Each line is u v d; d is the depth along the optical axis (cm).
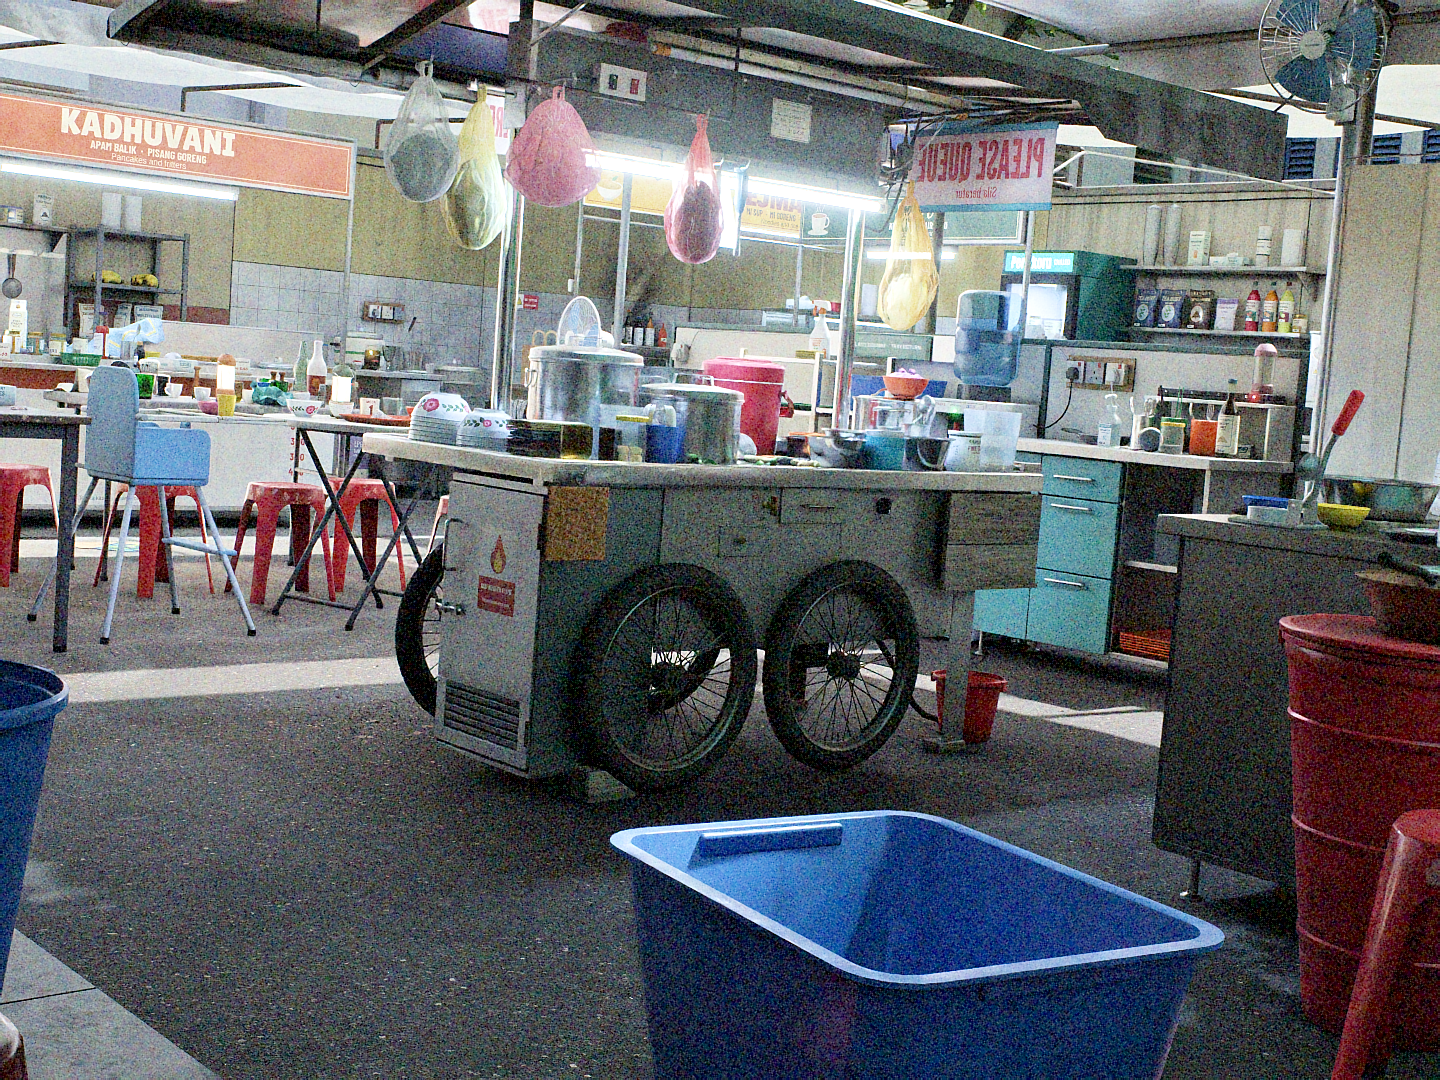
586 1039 285.0
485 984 306.0
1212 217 1122.3
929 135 579.4
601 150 476.5
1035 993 113.3
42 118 890.6
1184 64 719.1
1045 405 756.5
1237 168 525.2
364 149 1277.9
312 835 389.8
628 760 443.5
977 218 943.0
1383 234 525.9
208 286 1217.1
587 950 327.5
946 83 564.6
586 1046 282.1
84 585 734.5
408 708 534.2
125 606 687.8
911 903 147.5
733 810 439.8
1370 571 326.5
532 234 1379.2
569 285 1099.5
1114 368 726.4
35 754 154.9
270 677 566.7
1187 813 385.8
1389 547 348.7
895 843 148.3
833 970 109.3
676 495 451.8
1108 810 469.2
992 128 560.3
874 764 504.4
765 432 518.3
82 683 535.6
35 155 890.5
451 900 351.1
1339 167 540.6
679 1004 129.5
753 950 119.6
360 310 1292.4
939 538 516.1
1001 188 558.0
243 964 307.1
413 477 1271.6
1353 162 539.1
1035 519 532.4
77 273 1159.6
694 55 482.8
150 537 715.7
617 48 482.9
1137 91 492.8
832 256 1365.6
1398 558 292.9
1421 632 306.8
